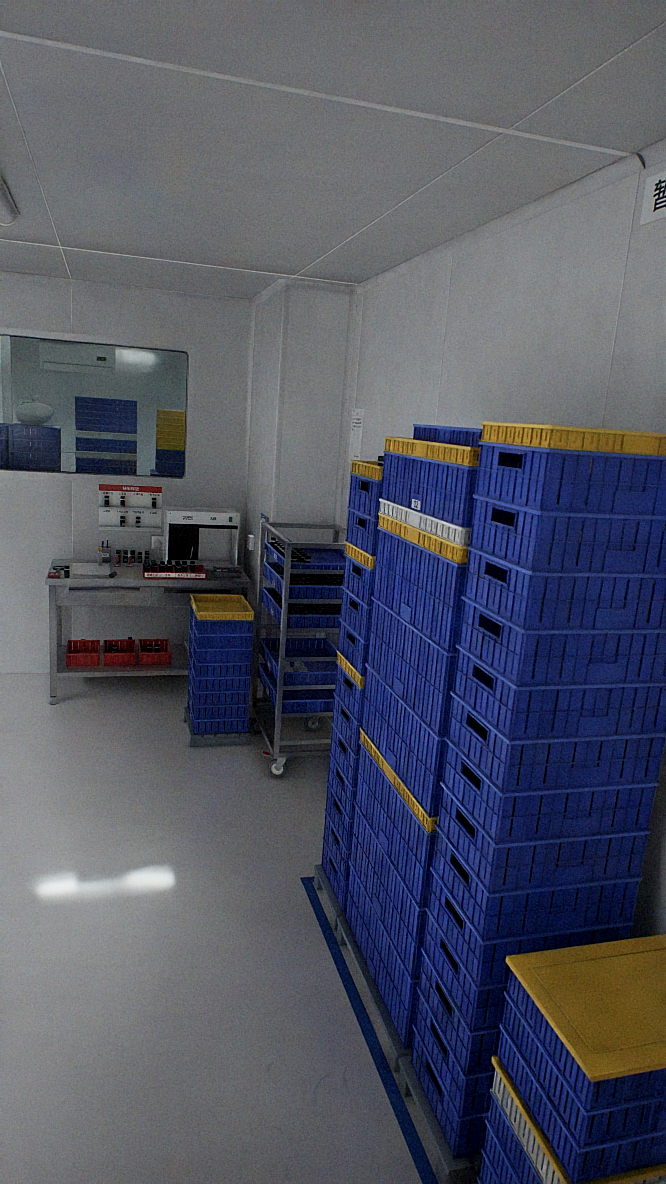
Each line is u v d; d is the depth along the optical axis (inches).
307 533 177.01
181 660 196.64
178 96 70.53
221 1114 79.63
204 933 106.90
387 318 147.78
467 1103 72.22
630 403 78.44
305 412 170.27
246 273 158.45
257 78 65.50
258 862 124.71
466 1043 71.13
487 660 67.76
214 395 199.17
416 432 85.78
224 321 195.54
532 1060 60.13
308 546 142.65
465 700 71.89
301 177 91.93
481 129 73.05
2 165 95.90
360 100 68.40
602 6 50.68
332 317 166.94
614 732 66.48
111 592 178.52
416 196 96.07
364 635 99.99
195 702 163.16
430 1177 74.54
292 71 63.67
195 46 60.53
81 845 125.81
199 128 78.24
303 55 60.70
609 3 50.27
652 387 75.26
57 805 137.60
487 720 67.44
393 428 144.21
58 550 198.03
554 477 59.01
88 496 196.84
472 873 69.78
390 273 145.01
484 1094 72.52
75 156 90.29
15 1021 89.51
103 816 135.08
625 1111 54.41
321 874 117.60
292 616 146.46
